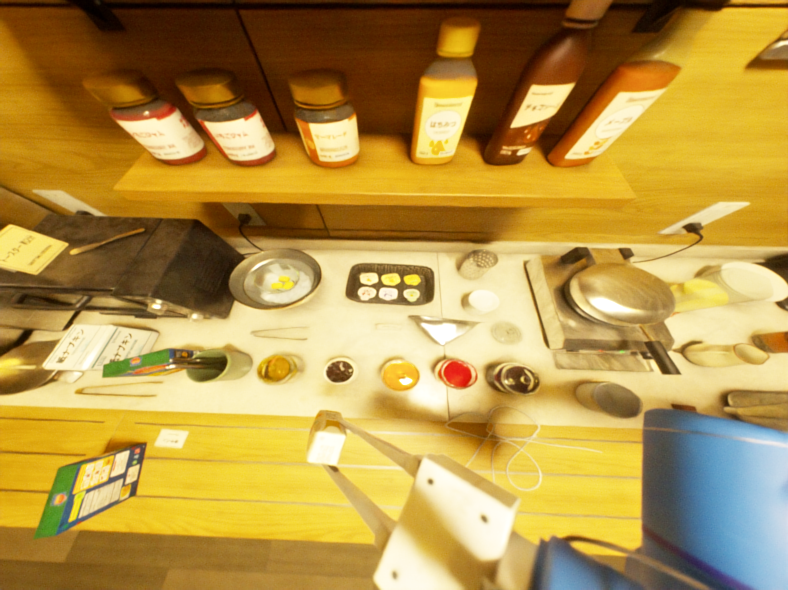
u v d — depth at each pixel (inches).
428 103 10.18
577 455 20.66
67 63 12.01
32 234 17.05
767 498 6.08
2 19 10.51
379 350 23.24
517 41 10.68
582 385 21.27
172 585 37.90
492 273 27.46
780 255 27.07
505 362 22.63
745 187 18.34
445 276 27.30
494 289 26.44
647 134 14.58
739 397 20.93
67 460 20.69
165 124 11.42
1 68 12.30
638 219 22.47
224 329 24.37
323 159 12.57
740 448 6.75
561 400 21.02
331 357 22.94
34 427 21.91
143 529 18.53
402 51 11.14
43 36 11.03
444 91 9.69
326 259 28.55
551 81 9.26
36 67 12.21
